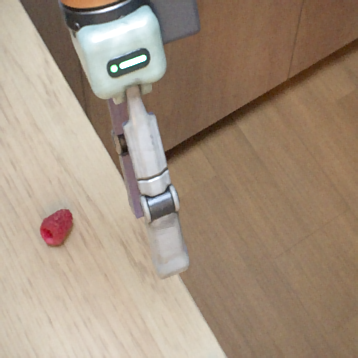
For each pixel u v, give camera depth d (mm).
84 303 534
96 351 519
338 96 1679
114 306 533
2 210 565
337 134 1635
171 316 531
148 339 523
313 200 1562
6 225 560
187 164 1594
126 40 316
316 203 1559
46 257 549
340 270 1494
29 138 593
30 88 615
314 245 1517
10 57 628
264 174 1587
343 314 1453
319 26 1528
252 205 1554
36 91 613
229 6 1302
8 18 646
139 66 322
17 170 580
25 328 525
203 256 1501
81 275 543
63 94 613
